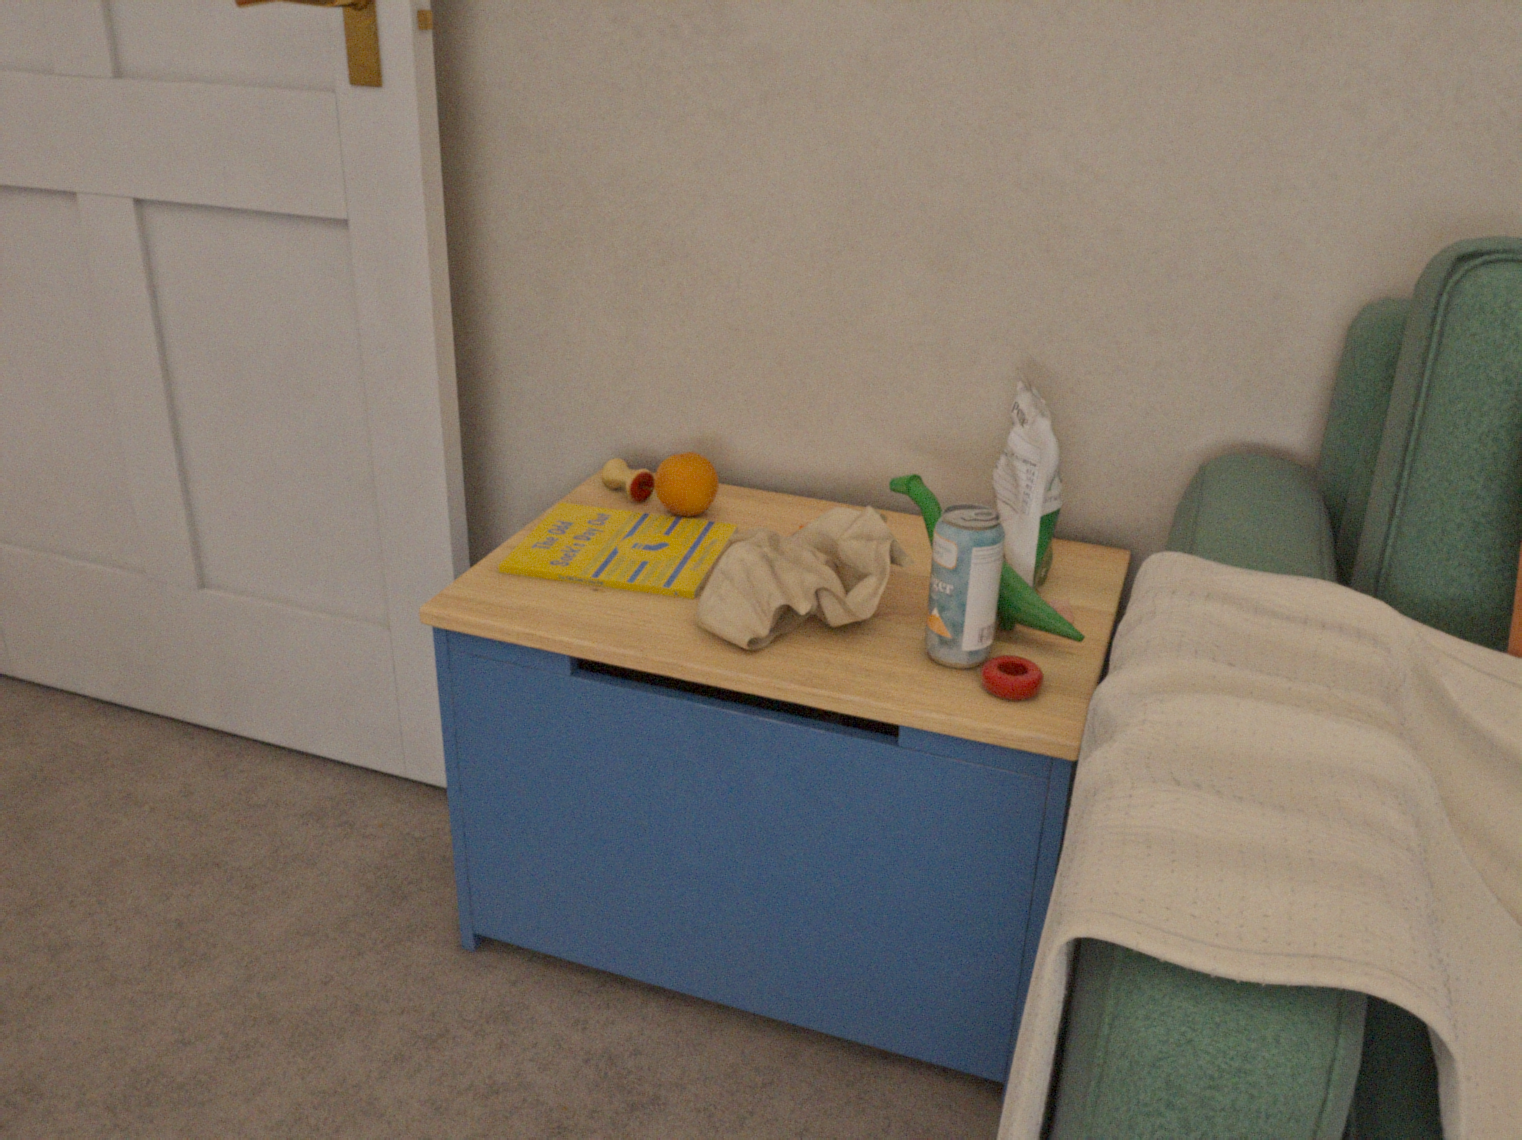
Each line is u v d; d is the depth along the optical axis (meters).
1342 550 1.319
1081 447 1.539
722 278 1.605
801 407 1.638
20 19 1.591
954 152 1.454
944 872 1.287
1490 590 1.107
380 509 1.687
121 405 1.767
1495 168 1.285
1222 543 1.188
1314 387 1.425
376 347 1.589
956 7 1.393
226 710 1.937
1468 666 1.012
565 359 1.723
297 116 1.499
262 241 1.601
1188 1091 0.702
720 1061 1.425
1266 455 1.471
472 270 1.717
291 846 1.732
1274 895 0.716
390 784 1.864
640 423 1.724
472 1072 1.401
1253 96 1.332
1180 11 1.324
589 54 1.548
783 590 1.284
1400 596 1.150
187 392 1.736
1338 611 1.024
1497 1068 0.835
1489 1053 0.841
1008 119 1.421
